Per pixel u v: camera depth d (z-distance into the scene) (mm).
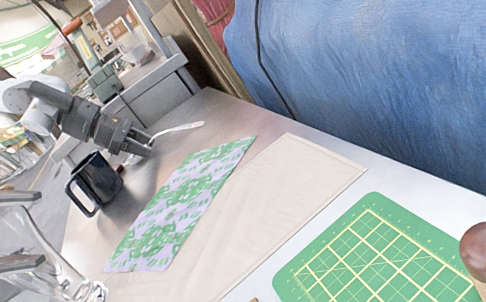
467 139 460
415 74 470
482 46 353
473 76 380
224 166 588
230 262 388
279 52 811
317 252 337
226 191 518
